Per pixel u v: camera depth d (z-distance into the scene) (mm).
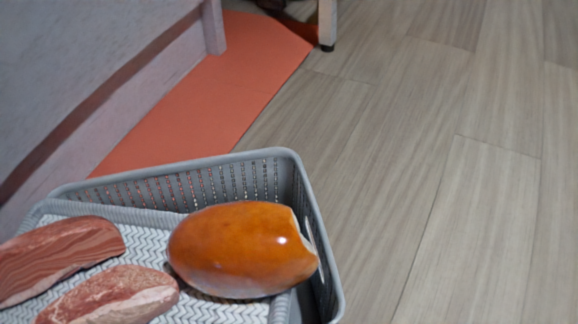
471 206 755
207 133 902
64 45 652
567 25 1233
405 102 956
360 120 918
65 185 615
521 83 1006
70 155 770
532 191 771
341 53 1093
